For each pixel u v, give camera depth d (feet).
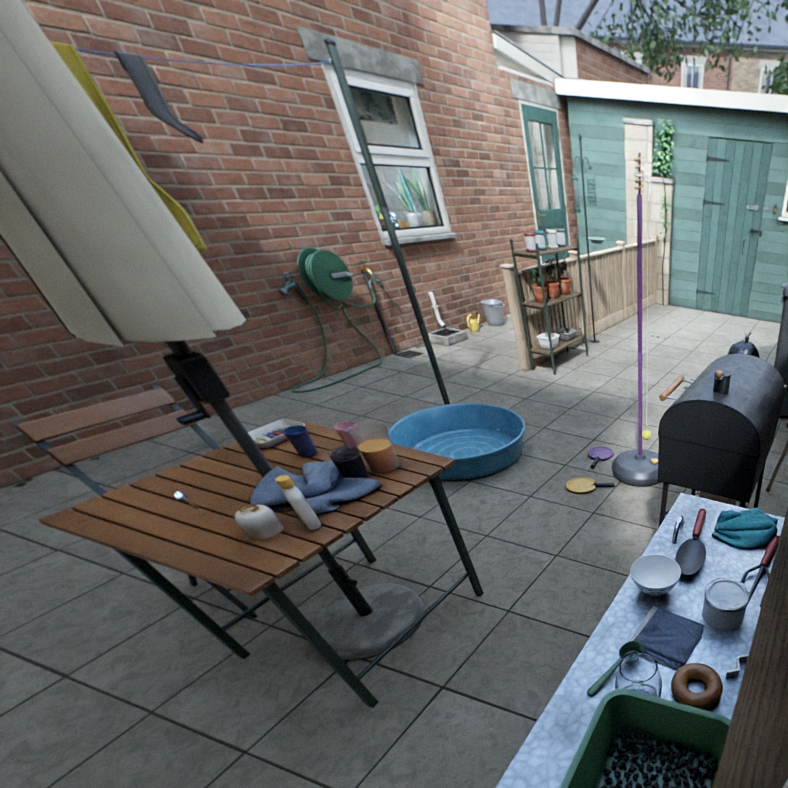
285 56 10.023
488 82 15.119
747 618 3.261
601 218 21.084
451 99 14.023
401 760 5.024
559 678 5.978
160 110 5.745
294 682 5.628
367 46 11.459
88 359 8.513
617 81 21.929
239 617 5.640
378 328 13.771
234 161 9.695
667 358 16.358
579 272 14.040
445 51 13.433
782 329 11.356
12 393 7.808
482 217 16.392
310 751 5.018
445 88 13.745
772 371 6.092
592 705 2.642
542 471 9.840
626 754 2.391
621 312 19.375
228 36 9.115
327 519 4.365
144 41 8.133
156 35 8.244
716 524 4.035
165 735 5.027
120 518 4.140
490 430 10.949
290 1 9.853
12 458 7.994
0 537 7.077
